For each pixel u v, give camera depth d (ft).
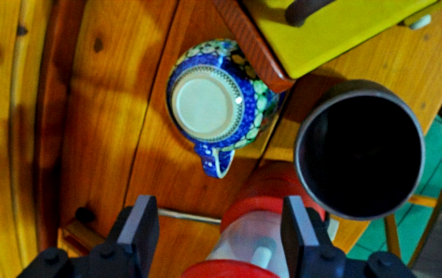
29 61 1.153
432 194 3.613
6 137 1.199
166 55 1.188
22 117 1.253
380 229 4.022
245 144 0.896
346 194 0.806
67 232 1.568
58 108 1.386
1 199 1.292
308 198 0.970
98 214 1.611
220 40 0.859
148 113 1.295
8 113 1.160
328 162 0.910
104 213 1.590
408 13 0.504
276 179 1.020
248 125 0.832
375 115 0.882
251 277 0.628
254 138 0.889
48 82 1.244
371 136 0.905
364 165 0.908
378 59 0.938
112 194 1.519
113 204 1.540
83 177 1.560
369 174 0.873
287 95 1.087
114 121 1.371
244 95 0.798
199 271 0.674
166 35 1.168
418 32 0.860
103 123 1.397
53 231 1.752
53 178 1.567
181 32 1.139
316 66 0.608
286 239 0.414
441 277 1.709
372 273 0.280
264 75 0.626
